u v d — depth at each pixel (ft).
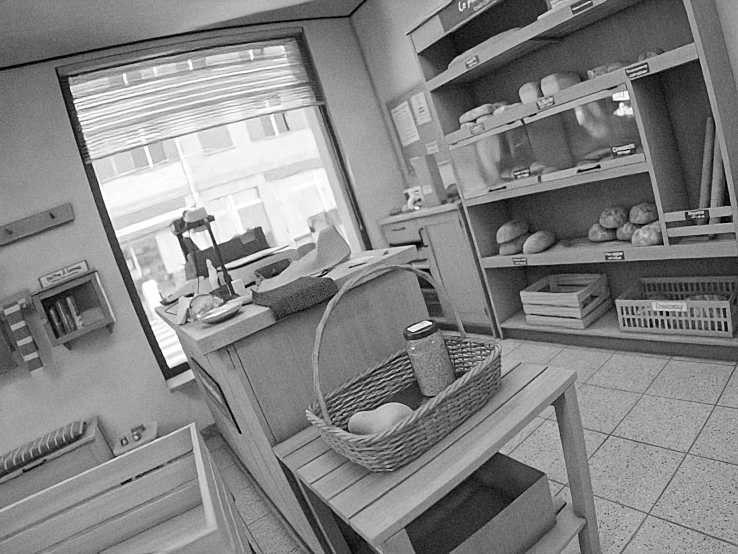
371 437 2.462
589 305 7.227
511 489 3.612
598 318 7.362
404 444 2.558
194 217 4.282
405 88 10.117
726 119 4.413
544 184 6.706
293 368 3.512
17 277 6.801
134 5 6.590
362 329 3.862
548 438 5.317
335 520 3.525
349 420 3.086
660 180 5.289
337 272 4.019
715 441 4.036
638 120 5.092
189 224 4.215
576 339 7.408
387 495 2.379
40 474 5.958
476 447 2.555
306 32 9.991
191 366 7.390
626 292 6.671
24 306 6.537
